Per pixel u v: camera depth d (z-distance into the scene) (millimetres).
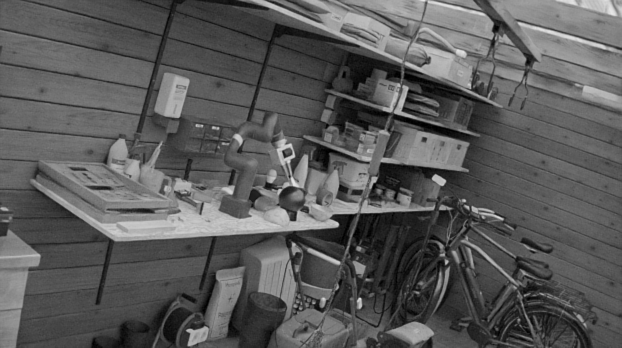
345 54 4179
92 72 2661
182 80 2984
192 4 2990
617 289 4801
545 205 5164
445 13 3567
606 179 4892
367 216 4566
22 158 2511
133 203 2419
